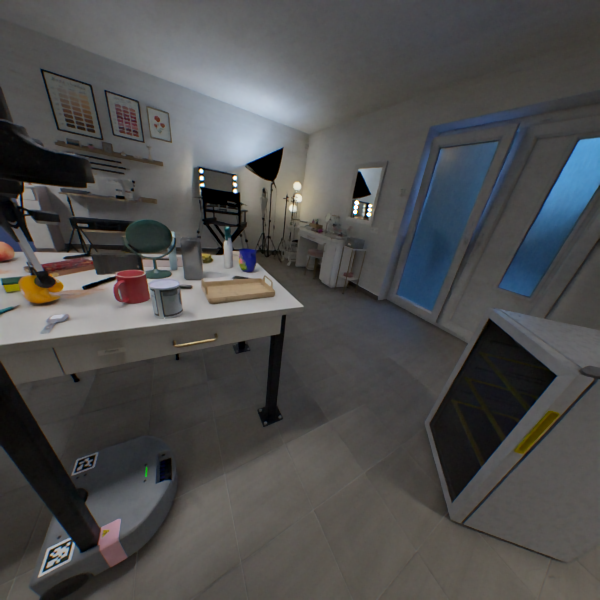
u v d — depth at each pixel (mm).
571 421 625
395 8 1472
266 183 4343
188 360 1543
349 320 2502
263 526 822
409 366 1877
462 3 1367
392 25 1604
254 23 1800
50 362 564
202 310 758
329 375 1623
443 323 2620
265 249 4929
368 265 3337
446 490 988
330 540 815
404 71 2073
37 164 299
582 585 808
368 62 2033
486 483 792
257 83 2741
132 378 1334
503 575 801
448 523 917
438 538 868
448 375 1846
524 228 1943
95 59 2698
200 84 3021
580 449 651
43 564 577
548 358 662
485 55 1733
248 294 878
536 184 1852
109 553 640
